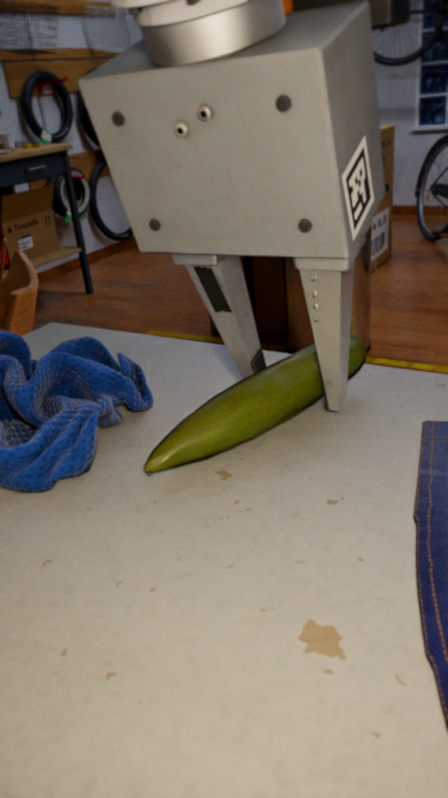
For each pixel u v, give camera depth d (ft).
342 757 0.664
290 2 0.985
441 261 12.552
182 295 12.065
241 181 0.928
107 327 10.800
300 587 0.890
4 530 1.070
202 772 0.663
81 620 0.871
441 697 0.711
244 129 0.869
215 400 1.210
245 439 1.206
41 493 1.161
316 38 0.790
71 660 0.810
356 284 8.247
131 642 0.828
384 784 0.635
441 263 12.428
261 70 0.803
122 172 1.015
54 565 0.979
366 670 0.757
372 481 1.102
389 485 1.087
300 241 0.954
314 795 0.632
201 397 1.458
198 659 0.794
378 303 10.658
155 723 0.719
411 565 0.909
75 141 14.085
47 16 12.916
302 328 8.579
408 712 0.703
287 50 0.782
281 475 1.144
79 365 1.357
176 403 1.442
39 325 11.222
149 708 0.737
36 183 13.252
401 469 1.127
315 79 0.781
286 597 0.875
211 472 1.173
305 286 1.091
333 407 1.287
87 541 1.024
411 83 15.414
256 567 0.934
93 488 1.161
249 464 1.186
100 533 1.040
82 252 12.331
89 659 0.809
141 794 0.648
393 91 15.689
